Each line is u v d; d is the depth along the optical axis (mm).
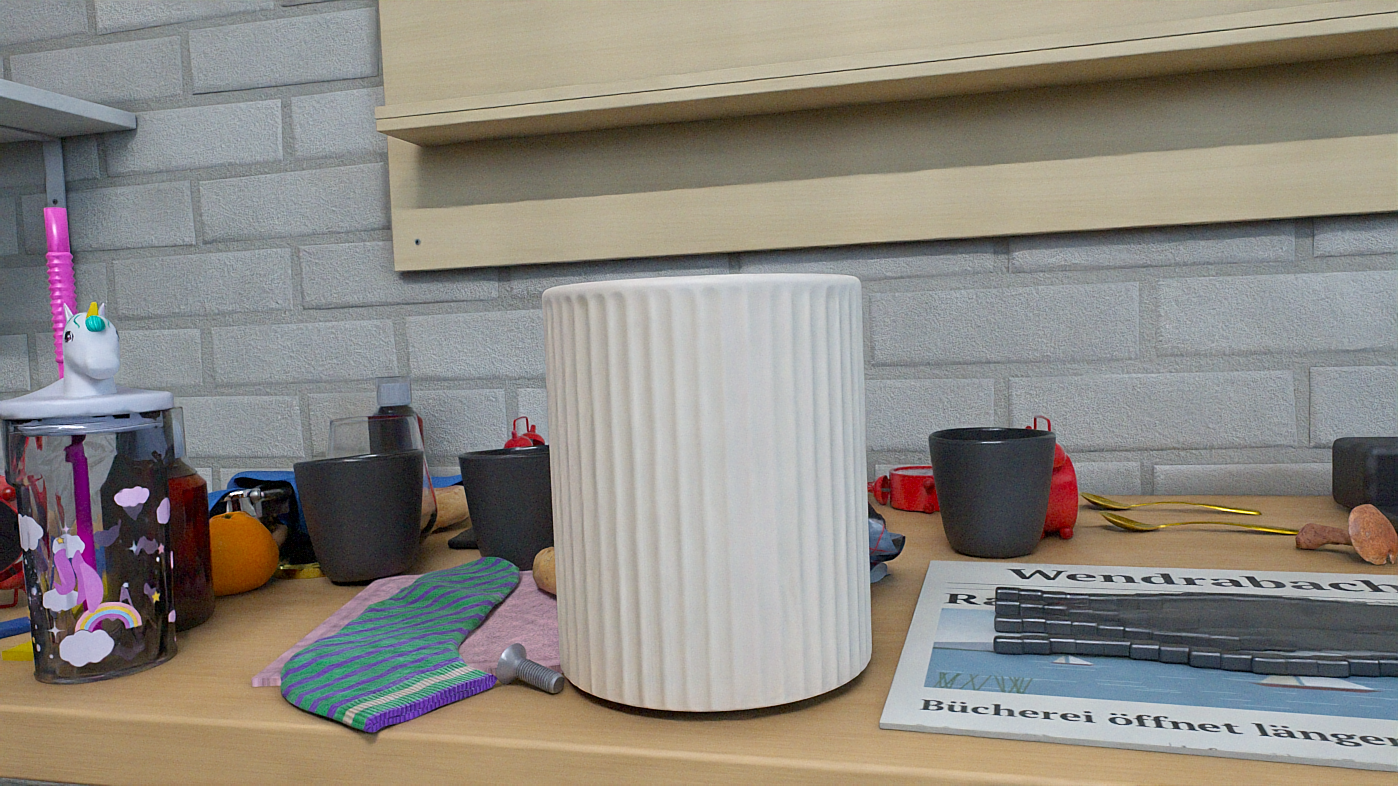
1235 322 868
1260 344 864
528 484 657
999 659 461
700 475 397
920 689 427
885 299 941
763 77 853
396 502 657
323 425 1103
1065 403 907
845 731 393
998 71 813
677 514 399
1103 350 897
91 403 478
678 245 969
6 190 1194
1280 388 863
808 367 407
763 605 404
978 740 379
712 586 399
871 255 941
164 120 1127
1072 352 904
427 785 407
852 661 434
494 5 999
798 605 408
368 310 1083
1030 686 425
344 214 1079
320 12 1072
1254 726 376
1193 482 884
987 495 655
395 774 411
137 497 498
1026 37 798
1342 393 850
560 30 983
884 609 560
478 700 443
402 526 663
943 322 930
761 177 944
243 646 538
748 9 936
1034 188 884
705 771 377
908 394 943
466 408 1058
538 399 1038
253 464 1134
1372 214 836
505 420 1051
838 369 420
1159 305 883
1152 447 892
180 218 1130
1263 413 868
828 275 416
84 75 1150
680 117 937
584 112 901
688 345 395
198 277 1132
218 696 461
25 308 1196
